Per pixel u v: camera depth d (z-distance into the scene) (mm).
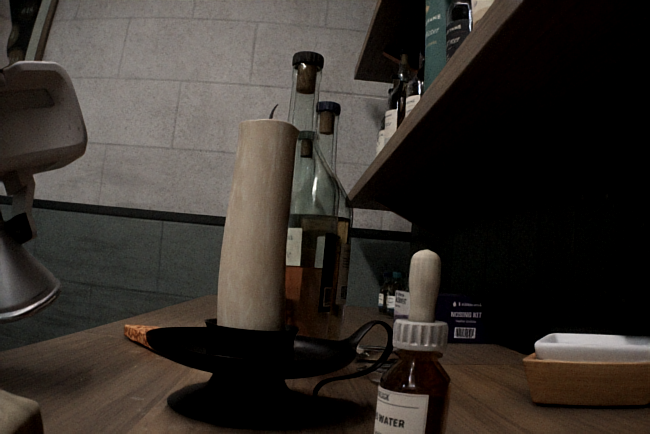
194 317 867
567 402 351
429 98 608
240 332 313
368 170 1101
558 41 384
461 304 785
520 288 800
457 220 1174
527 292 772
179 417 290
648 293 460
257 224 328
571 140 656
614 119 545
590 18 335
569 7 327
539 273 738
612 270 540
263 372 278
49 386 296
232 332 314
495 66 456
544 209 741
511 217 869
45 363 357
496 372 524
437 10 909
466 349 710
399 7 1120
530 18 356
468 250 1078
